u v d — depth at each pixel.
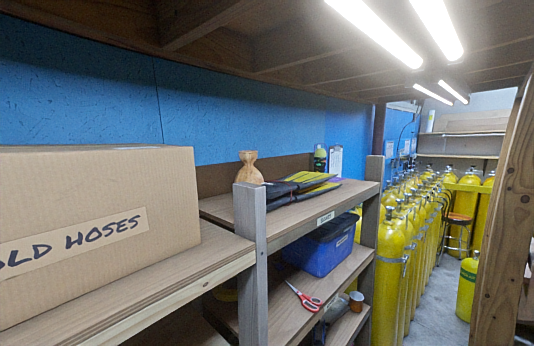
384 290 1.731
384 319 1.777
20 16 0.627
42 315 0.368
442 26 0.420
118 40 0.716
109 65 0.747
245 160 0.926
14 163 0.328
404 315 2.011
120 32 0.691
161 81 0.859
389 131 2.898
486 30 0.842
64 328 0.341
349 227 1.118
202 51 0.873
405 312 2.182
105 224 0.406
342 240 1.132
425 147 4.090
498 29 0.826
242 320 0.670
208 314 1.069
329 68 1.230
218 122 1.056
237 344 1.122
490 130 3.364
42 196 0.348
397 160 3.139
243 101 1.146
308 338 1.180
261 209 0.567
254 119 1.214
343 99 1.953
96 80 0.729
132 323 0.382
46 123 0.667
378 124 2.345
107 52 0.741
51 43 0.661
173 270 0.462
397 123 3.093
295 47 0.887
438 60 0.847
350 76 1.162
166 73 0.868
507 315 0.938
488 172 3.631
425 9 0.353
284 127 1.402
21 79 0.632
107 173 0.400
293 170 1.404
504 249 0.904
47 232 0.356
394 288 1.719
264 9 0.804
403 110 3.208
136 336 0.784
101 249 0.408
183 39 0.691
